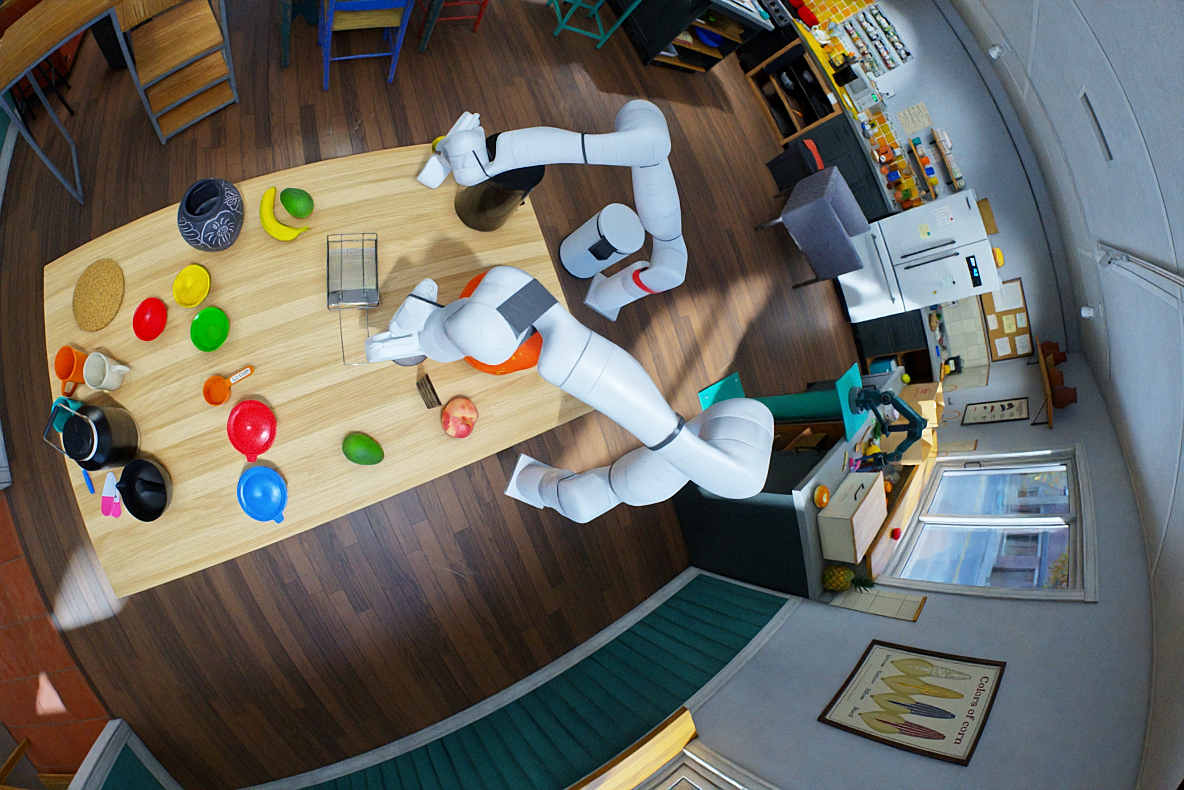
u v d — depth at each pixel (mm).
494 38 2211
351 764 1255
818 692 1126
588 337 422
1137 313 617
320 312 883
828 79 2979
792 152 3228
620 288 1134
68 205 889
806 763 842
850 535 1506
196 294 719
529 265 1172
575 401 1191
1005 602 915
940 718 692
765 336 3059
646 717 1351
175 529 633
